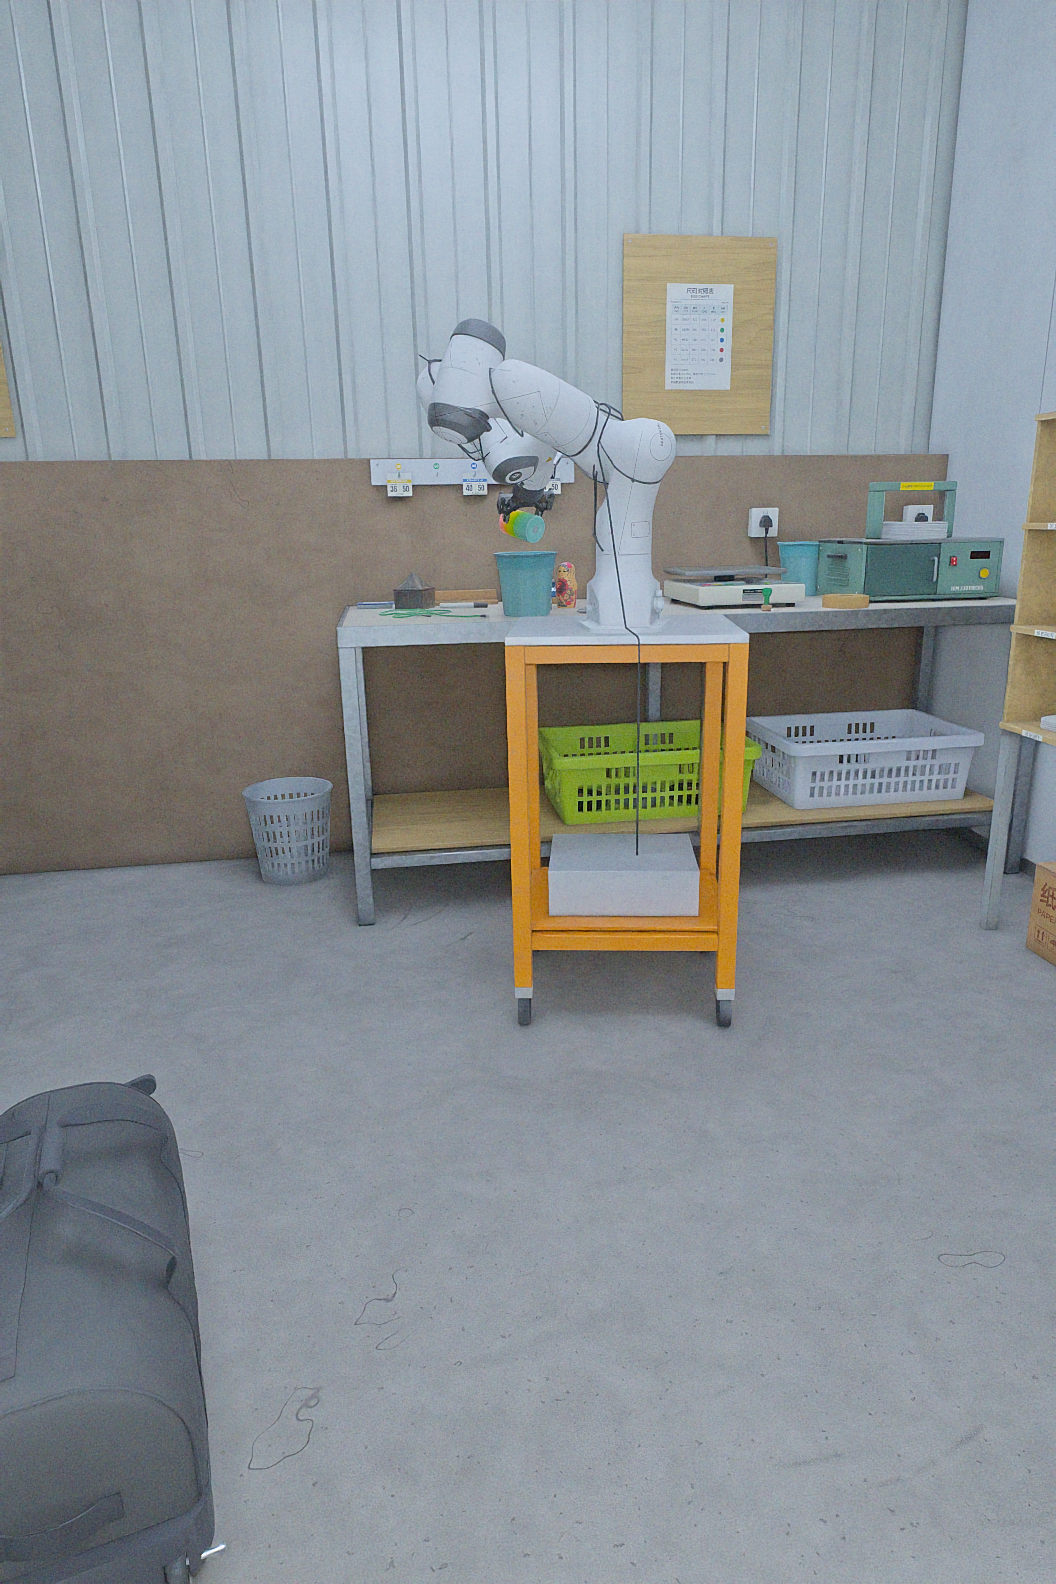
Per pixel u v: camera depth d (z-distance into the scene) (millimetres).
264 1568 971
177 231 2653
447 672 2976
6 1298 963
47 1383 871
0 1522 864
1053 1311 1265
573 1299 1298
